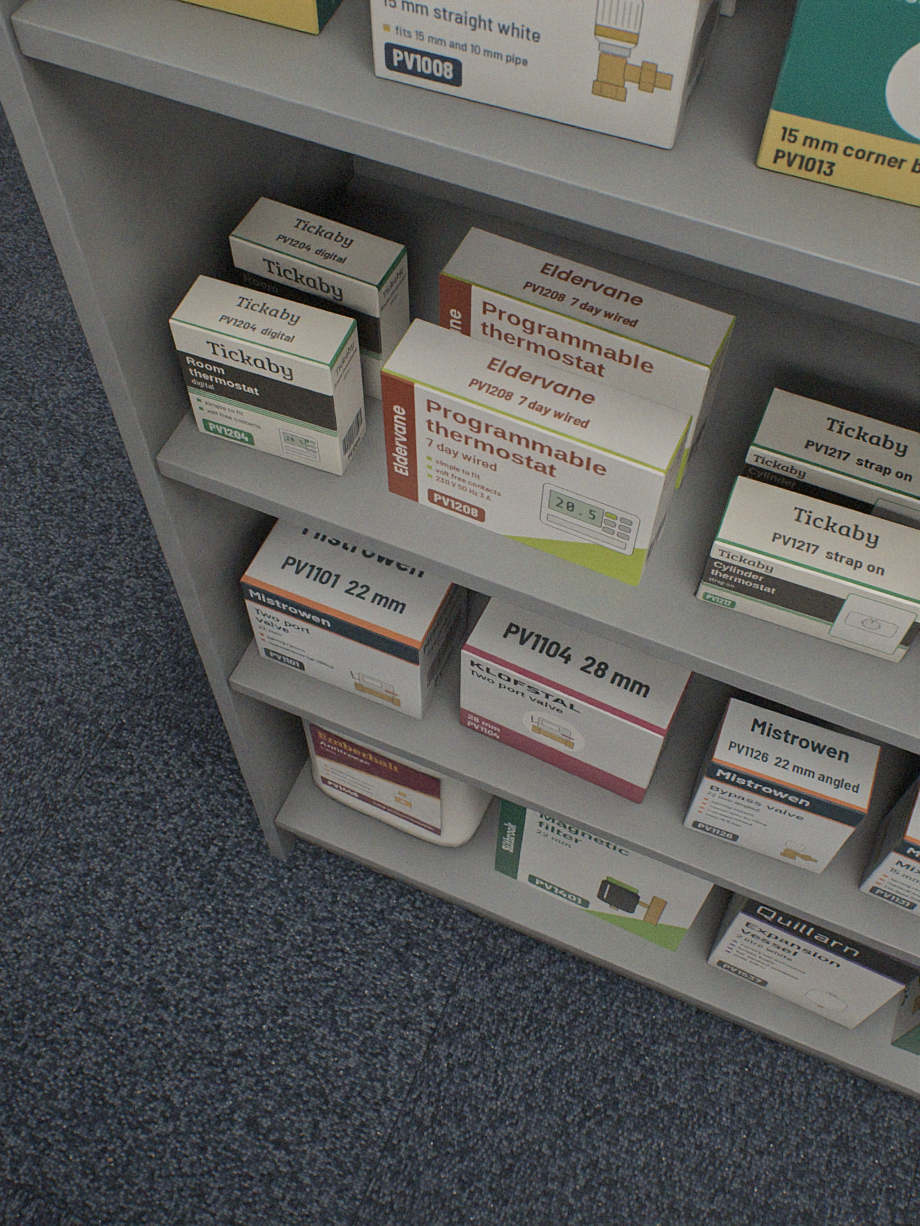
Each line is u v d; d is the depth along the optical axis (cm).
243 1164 124.7
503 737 99.8
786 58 43.6
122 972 134.4
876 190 46.6
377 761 116.6
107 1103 127.6
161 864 140.7
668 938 121.6
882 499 70.2
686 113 48.9
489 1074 129.4
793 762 86.6
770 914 106.7
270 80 50.1
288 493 76.6
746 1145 126.0
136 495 167.1
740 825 93.3
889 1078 118.3
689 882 107.9
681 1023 132.2
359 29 51.9
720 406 80.4
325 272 72.6
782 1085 129.0
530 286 70.6
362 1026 131.7
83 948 135.7
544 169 47.6
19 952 135.5
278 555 95.7
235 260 75.4
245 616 102.4
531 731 96.5
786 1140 126.3
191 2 52.6
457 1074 129.3
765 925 109.1
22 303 185.0
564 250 87.6
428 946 136.2
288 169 81.3
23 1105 127.4
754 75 50.6
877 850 93.4
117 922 137.3
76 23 52.0
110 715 150.3
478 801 123.9
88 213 62.3
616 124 48.0
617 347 69.3
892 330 83.2
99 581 160.1
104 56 51.8
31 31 52.3
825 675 70.3
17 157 201.6
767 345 83.2
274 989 133.7
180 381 77.6
